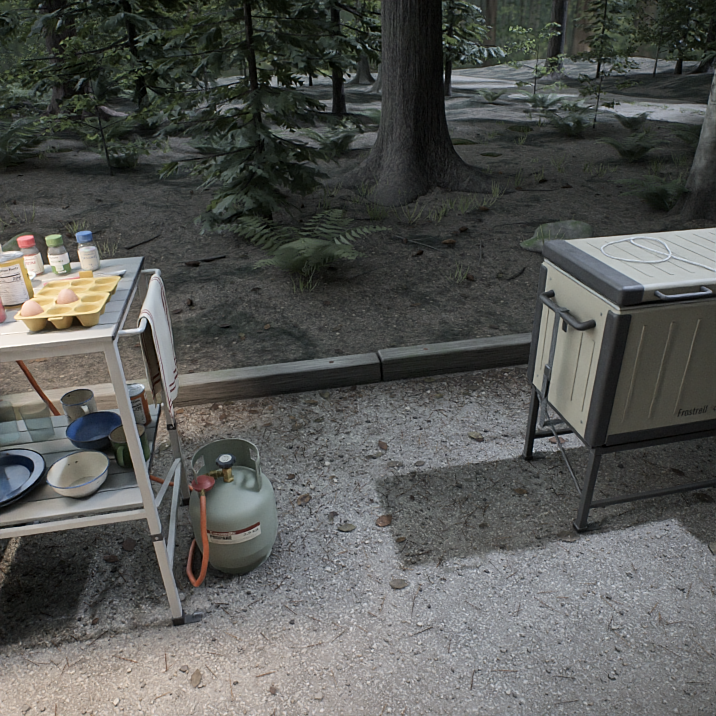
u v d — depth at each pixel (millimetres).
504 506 1888
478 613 1536
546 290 1767
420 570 1669
